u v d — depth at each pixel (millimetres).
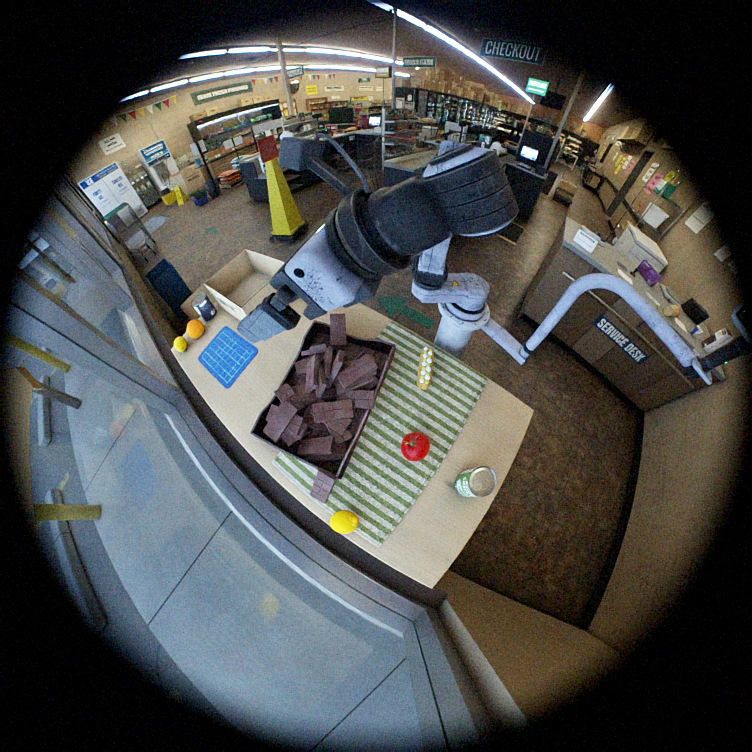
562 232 1269
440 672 232
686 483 712
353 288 159
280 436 570
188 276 2336
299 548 566
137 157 3367
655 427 1188
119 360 455
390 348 711
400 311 1926
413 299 1986
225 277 831
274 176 1698
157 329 971
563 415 1533
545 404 1577
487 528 1236
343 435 619
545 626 562
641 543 809
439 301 620
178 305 1837
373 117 2774
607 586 834
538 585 1008
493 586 1052
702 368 191
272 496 660
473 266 2215
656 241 1697
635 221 2353
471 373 726
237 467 665
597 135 6953
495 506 1295
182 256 2607
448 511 562
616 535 1047
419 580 480
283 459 620
